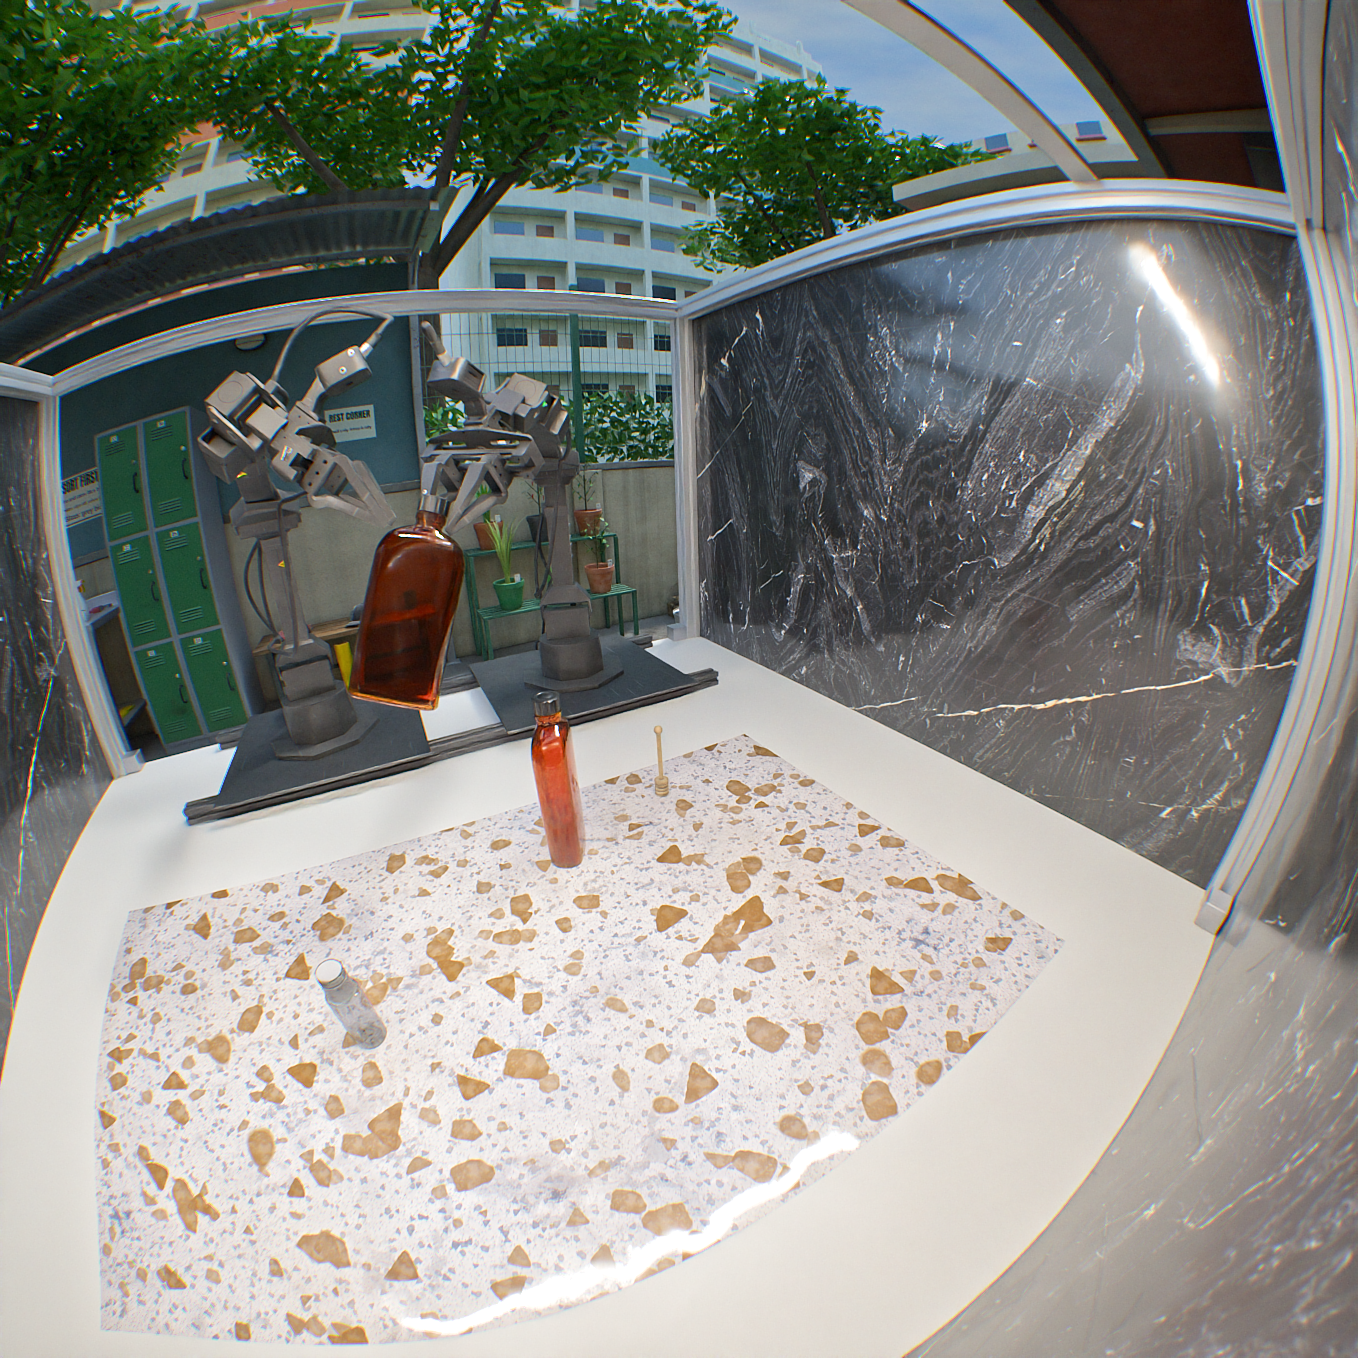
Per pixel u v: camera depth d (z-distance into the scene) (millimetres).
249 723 922
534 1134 326
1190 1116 139
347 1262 186
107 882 496
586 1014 439
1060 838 613
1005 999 411
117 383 1771
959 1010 411
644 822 713
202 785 765
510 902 574
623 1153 315
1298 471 298
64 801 545
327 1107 315
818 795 754
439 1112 334
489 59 3451
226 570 2426
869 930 518
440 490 3116
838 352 819
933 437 718
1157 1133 167
